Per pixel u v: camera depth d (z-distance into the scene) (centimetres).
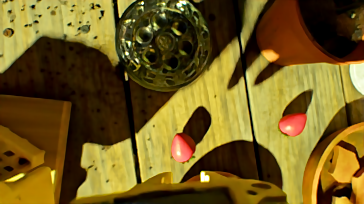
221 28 21.4
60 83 18.2
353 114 24.2
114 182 18.8
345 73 24.2
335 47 17.0
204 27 20.5
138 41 19.3
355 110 24.3
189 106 20.4
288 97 22.6
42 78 18.0
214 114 20.9
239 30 22.2
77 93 18.5
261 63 22.2
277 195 5.8
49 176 13.4
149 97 19.6
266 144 21.9
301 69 23.1
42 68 18.0
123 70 19.2
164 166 19.7
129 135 19.2
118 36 18.9
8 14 17.7
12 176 14.4
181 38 20.2
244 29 21.9
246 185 6.5
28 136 16.1
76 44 18.6
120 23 19.0
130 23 19.1
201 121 20.6
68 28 18.5
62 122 16.7
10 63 17.6
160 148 19.7
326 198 22.2
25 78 17.7
